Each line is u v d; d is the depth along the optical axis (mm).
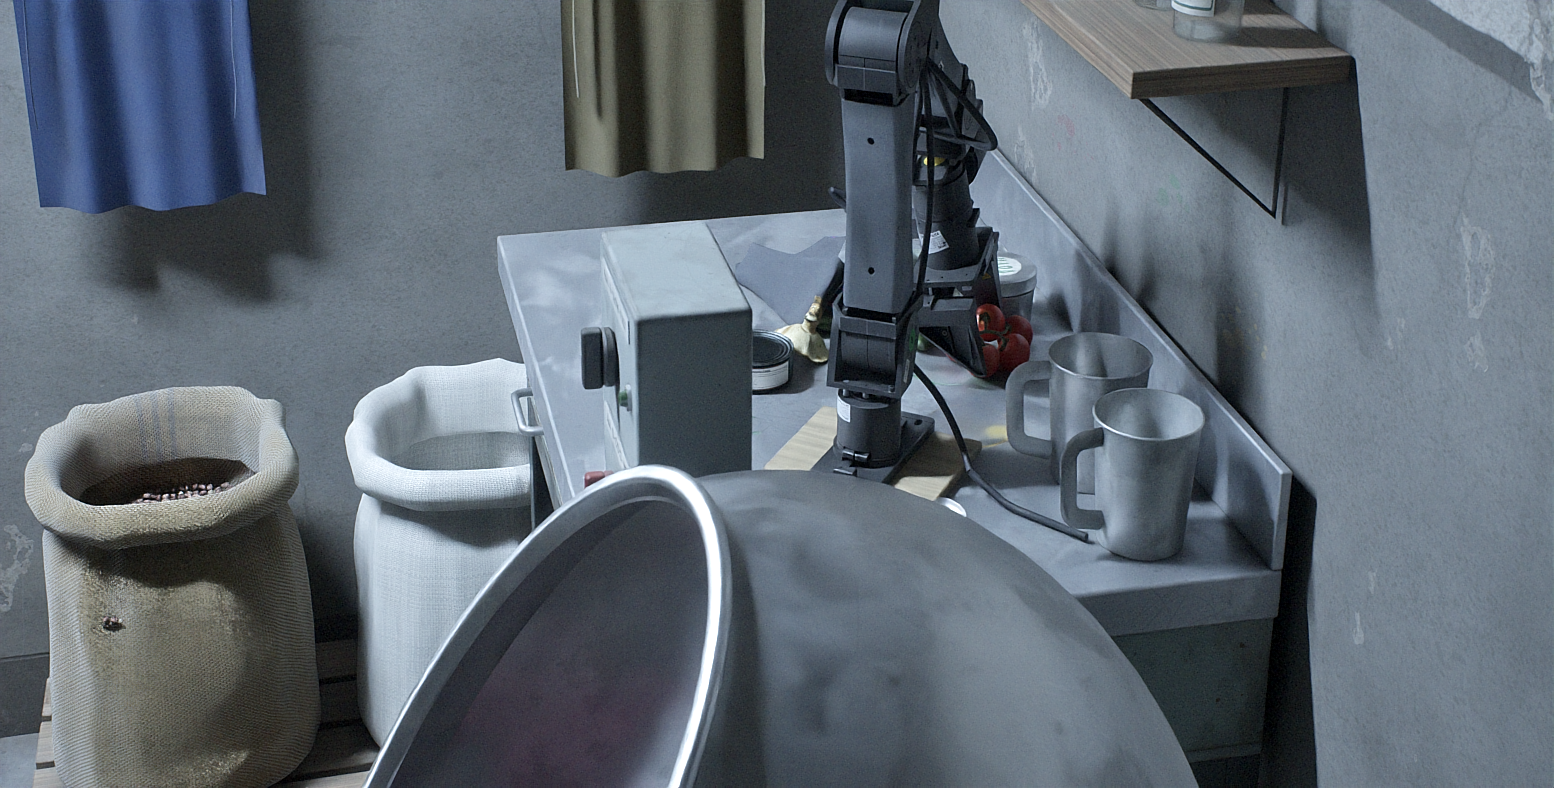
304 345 3258
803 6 3251
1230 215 2126
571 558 1477
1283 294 2026
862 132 2032
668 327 1588
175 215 3145
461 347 3316
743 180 3327
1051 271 2539
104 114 3018
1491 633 1719
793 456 2183
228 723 2981
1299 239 1986
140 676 2919
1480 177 1684
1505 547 1689
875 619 1210
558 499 2529
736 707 1165
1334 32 1894
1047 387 2355
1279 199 2020
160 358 3214
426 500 2930
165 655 2916
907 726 1167
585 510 1407
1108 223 2442
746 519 1277
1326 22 1907
